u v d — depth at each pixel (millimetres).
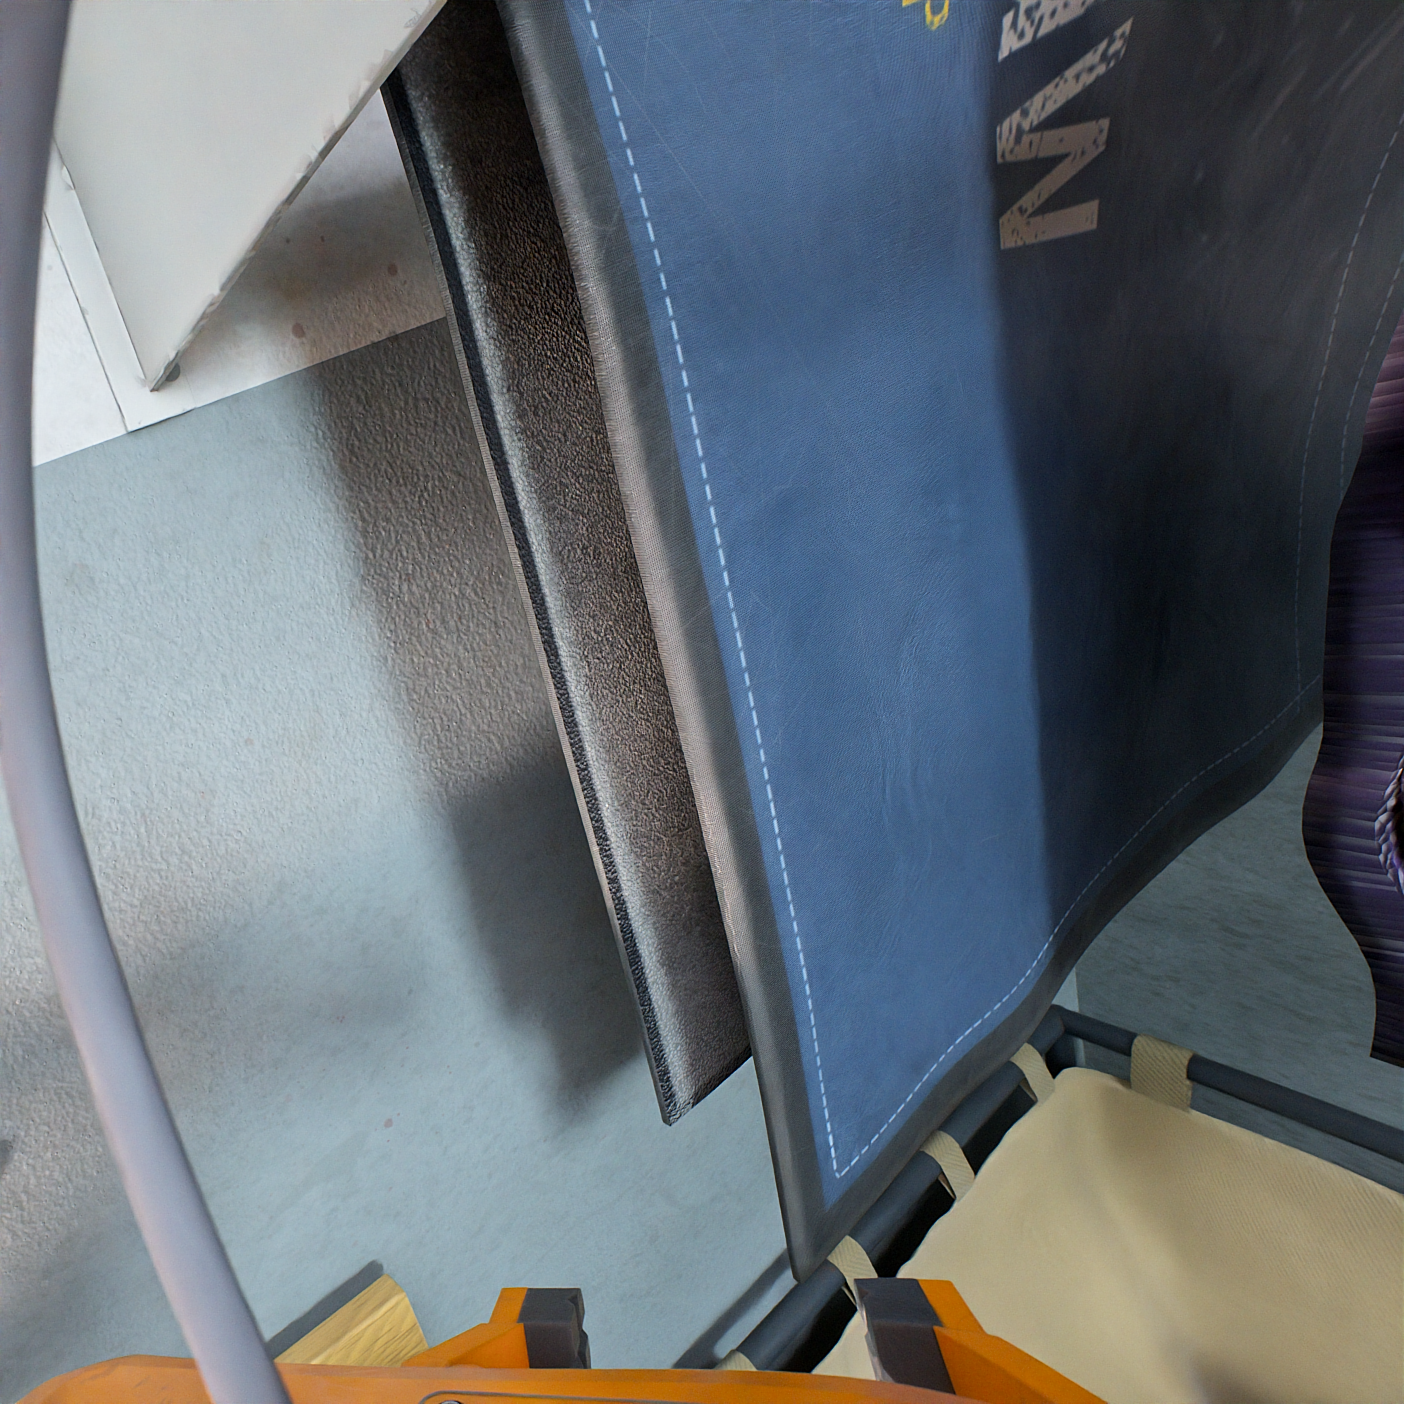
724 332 245
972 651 319
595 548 292
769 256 250
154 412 354
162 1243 73
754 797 274
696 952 335
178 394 358
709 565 253
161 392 355
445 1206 474
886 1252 696
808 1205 318
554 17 210
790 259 254
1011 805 346
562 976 493
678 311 236
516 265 266
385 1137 451
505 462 272
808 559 274
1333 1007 681
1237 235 372
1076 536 357
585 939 498
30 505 73
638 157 226
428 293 408
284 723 400
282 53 215
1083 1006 799
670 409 240
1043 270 323
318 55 206
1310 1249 653
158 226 295
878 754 302
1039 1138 679
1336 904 295
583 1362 175
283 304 378
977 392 308
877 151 265
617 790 308
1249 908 678
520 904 474
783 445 263
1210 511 405
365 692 417
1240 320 385
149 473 360
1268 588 436
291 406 384
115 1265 392
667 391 238
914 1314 152
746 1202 598
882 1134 334
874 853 308
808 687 280
